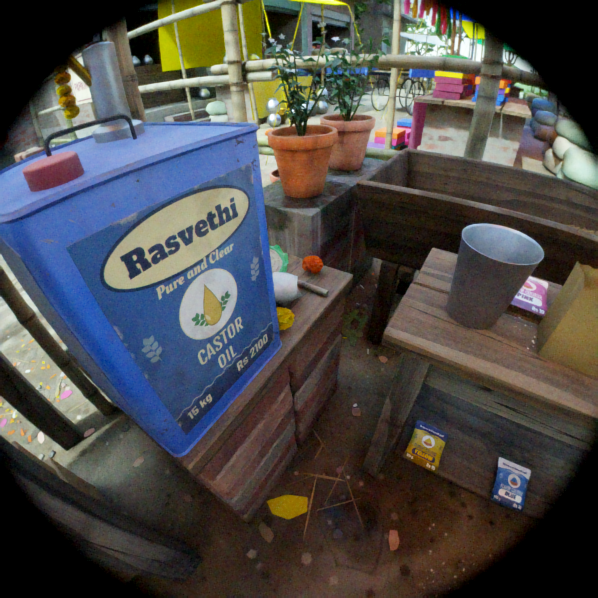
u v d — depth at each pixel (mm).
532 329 383
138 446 828
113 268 206
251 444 509
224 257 303
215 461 418
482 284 339
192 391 334
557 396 302
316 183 848
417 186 1032
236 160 272
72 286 185
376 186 723
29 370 1046
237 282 336
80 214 174
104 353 225
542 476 528
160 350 272
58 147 313
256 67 1430
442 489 705
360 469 762
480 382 350
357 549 618
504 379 328
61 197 159
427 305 432
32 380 1012
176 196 230
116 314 220
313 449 811
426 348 371
